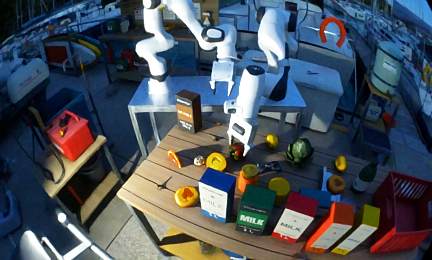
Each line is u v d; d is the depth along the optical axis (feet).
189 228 2.306
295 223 1.823
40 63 4.247
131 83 10.942
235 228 2.247
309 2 18.107
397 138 6.962
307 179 2.753
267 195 1.882
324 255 1.851
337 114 8.399
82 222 4.452
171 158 3.161
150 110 4.556
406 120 7.964
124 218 5.164
